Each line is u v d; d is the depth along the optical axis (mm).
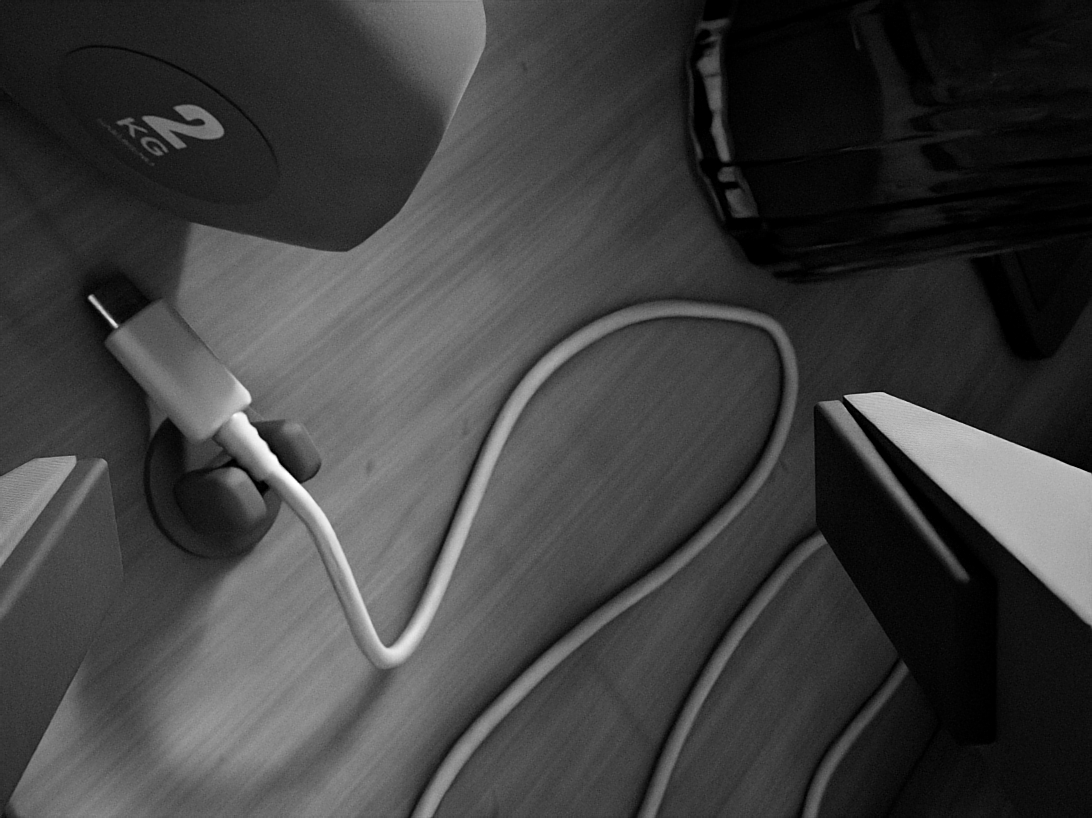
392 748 299
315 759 286
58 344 254
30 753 85
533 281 333
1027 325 468
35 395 251
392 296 305
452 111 228
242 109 219
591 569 341
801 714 393
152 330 257
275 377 284
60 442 254
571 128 344
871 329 425
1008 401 476
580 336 338
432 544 309
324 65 211
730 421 379
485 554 319
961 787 413
